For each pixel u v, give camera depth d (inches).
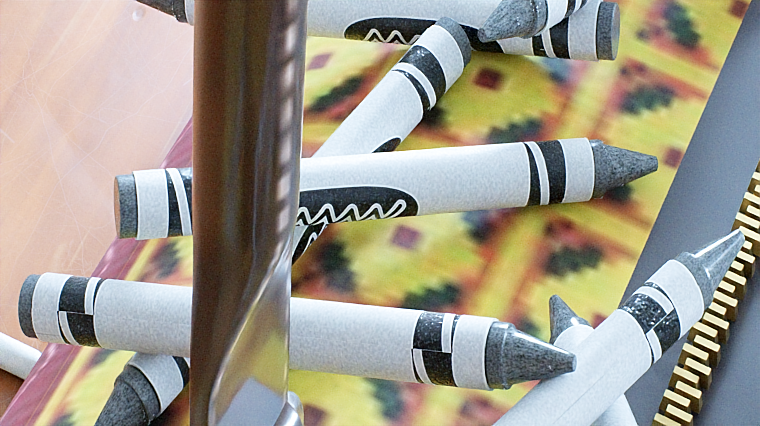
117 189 14.29
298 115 10.90
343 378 14.21
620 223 15.09
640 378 14.32
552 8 15.17
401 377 13.35
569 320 14.00
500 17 14.97
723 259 13.64
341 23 16.13
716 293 14.65
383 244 14.92
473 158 14.81
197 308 11.33
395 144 15.33
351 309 13.48
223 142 10.81
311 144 15.79
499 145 14.94
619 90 15.84
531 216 15.08
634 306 13.34
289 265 12.07
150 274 15.56
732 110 15.79
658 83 15.90
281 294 12.08
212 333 11.33
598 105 15.74
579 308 14.63
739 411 14.21
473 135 15.52
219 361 11.36
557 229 15.03
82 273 30.47
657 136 15.59
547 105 15.71
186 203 14.31
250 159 10.84
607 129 15.60
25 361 29.10
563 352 13.02
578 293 14.71
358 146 15.11
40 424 14.93
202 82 10.73
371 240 14.96
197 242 11.27
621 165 15.08
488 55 16.03
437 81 15.52
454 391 14.17
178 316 13.84
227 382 11.64
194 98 10.89
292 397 12.87
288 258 11.98
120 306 14.00
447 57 15.58
